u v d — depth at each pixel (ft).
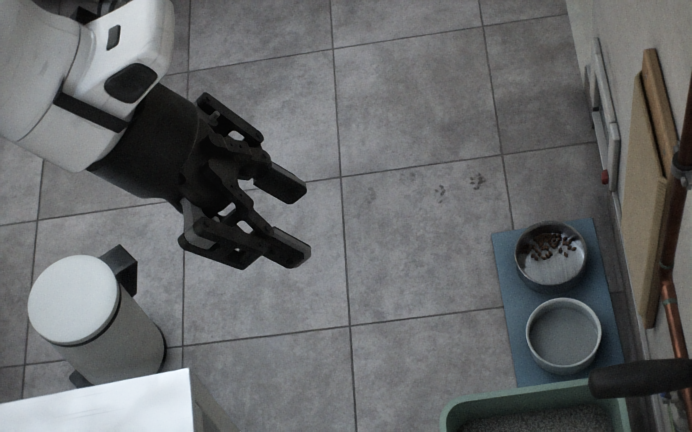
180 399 4.423
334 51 7.994
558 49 7.668
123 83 2.191
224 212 7.490
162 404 4.426
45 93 2.171
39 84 2.165
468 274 6.958
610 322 6.627
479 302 6.853
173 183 2.389
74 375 6.943
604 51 6.433
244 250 2.478
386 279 7.039
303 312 7.027
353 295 7.024
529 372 6.565
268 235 2.511
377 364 6.770
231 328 7.059
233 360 6.948
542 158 7.270
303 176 7.520
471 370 6.648
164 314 7.190
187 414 4.387
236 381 6.875
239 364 6.928
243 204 2.479
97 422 4.436
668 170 4.498
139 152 2.323
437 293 6.931
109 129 2.239
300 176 7.524
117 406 4.455
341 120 7.689
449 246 7.075
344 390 6.725
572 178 7.160
